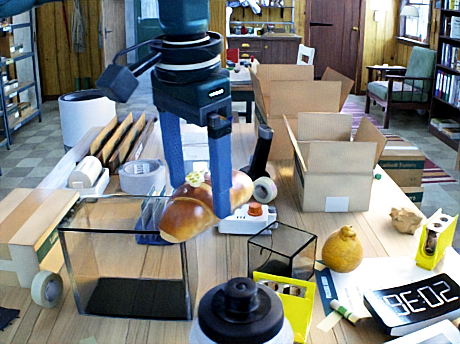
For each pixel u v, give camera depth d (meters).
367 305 0.555
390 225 0.818
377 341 0.522
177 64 0.355
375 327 0.548
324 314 0.577
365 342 0.521
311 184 0.845
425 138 4.367
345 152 0.812
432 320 0.524
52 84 5.747
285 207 0.887
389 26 5.946
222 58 2.701
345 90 1.126
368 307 0.553
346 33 5.937
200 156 1.154
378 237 0.776
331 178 0.841
